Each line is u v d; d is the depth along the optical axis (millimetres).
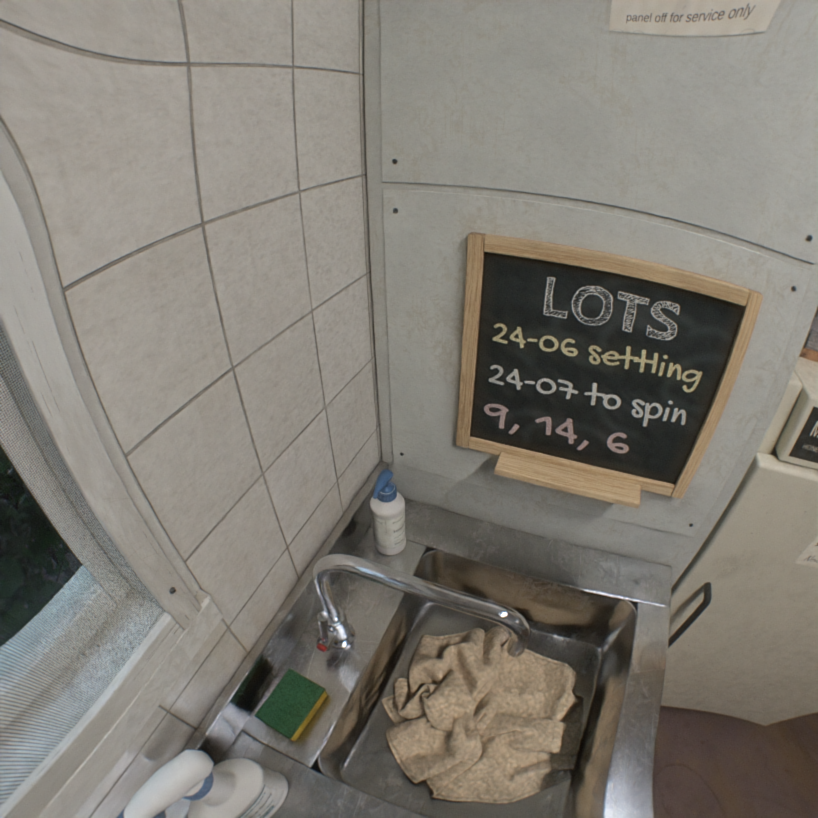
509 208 523
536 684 738
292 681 553
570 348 588
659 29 324
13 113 167
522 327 599
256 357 459
